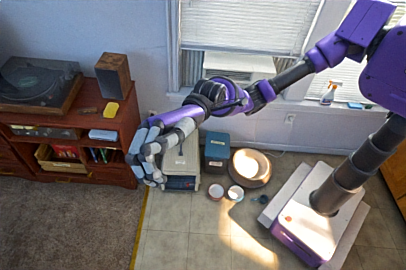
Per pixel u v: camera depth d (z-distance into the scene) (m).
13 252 1.719
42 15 1.538
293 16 1.487
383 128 1.188
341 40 1.024
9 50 1.737
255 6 1.454
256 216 1.967
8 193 1.978
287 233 1.655
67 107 1.498
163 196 2.030
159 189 2.068
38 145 1.944
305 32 1.554
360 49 1.066
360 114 1.989
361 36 0.966
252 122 2.142
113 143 1.666
